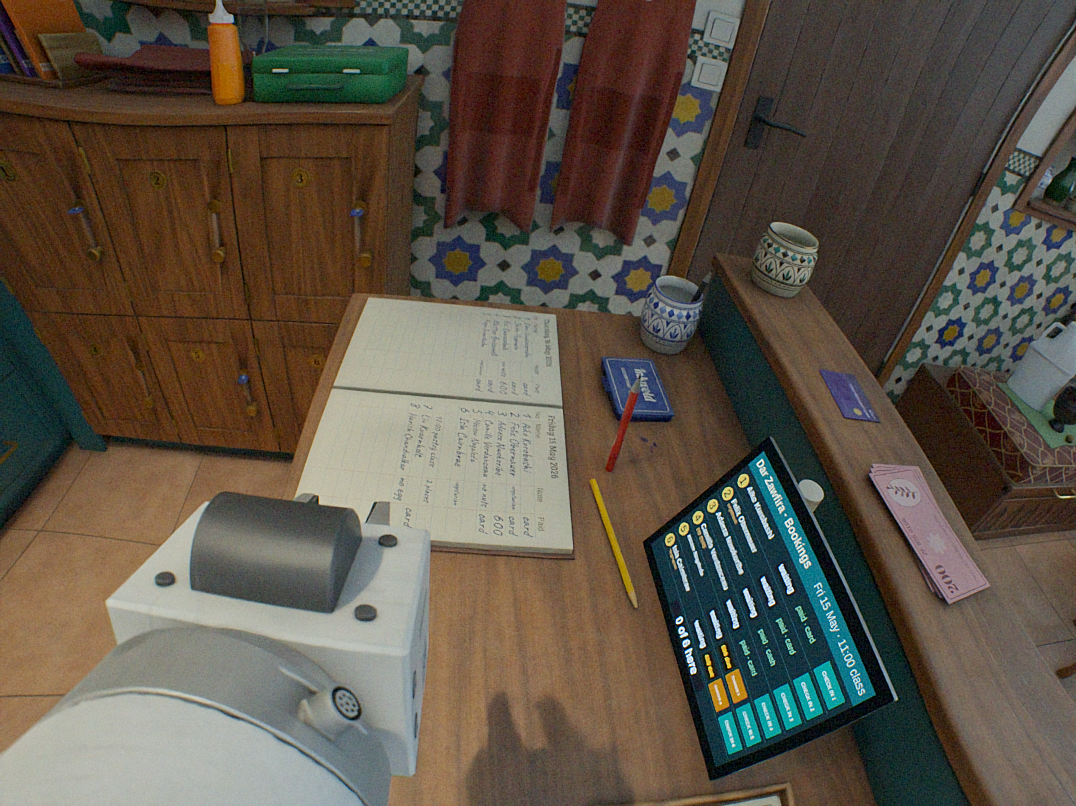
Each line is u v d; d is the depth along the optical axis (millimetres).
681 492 641
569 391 739
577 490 617
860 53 1163
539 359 757
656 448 688
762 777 401
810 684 350
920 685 362
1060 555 1721
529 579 523
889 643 418
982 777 294
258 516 135
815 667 354
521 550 540
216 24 736
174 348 1133
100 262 944
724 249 1566
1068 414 1499
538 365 747
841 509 518
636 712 438
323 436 588
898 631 401
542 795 371
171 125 784
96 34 950
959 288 1711
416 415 639
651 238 1519
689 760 409
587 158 1301
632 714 436
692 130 1308
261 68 804
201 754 69
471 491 573
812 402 588
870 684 314
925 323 1813
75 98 775
